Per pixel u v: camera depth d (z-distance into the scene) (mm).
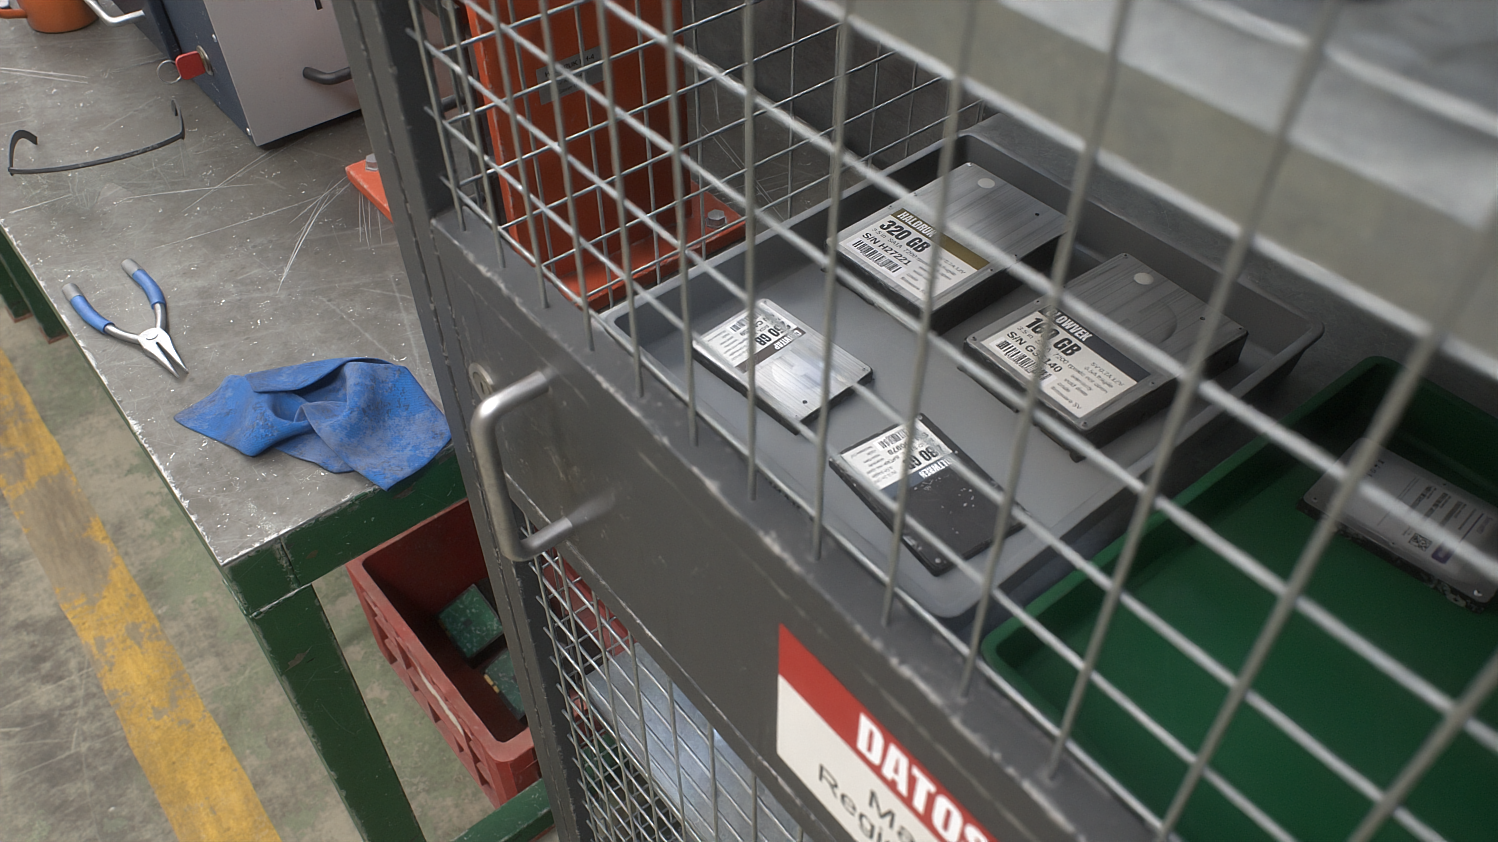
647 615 645
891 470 690
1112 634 619
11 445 2037
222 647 1750
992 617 632
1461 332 254
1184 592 637
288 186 1173
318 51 1182
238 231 1123
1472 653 610
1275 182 271
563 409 597
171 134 1238
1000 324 749
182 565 1855
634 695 1046
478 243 608
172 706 1683
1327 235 267
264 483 903
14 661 1739
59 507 1940
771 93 1284
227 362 997
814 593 459
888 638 440
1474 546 645
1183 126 284
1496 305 245
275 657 939
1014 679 559
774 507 484
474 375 686
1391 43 290
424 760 1620
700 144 783
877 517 675
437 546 1665
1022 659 603
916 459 695
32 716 1677
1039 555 614
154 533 1900
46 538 1896
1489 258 242
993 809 426
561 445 627
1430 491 672
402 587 1665
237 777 1606
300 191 1167
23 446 2035
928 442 369
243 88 1155
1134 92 290
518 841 1374
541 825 1388
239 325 1030
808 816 585
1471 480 689
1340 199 261
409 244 672
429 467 928
